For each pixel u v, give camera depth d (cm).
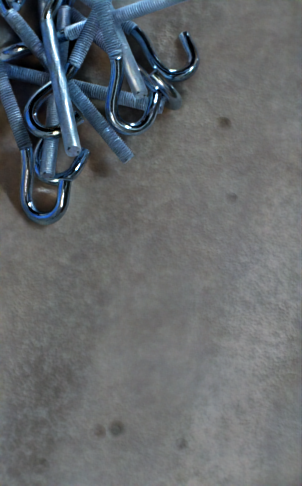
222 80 45.4
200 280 42.6
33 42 43.2
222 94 45.2
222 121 44.8
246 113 45.0
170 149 44.4
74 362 41.4
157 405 41.0
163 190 43.8
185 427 40.7
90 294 42.3
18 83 45.2
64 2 44.8
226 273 42.7
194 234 43.2
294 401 41.1
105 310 42.1
